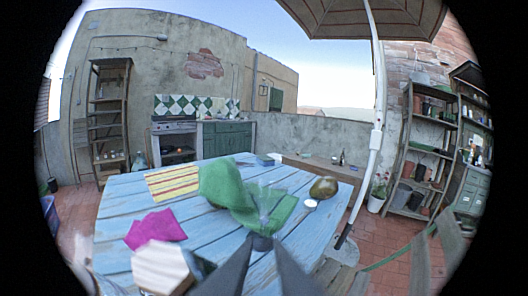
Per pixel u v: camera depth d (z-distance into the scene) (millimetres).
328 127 1895
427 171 827
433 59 603
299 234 264
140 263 55
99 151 1125
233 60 2678
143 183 371
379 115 568
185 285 60
